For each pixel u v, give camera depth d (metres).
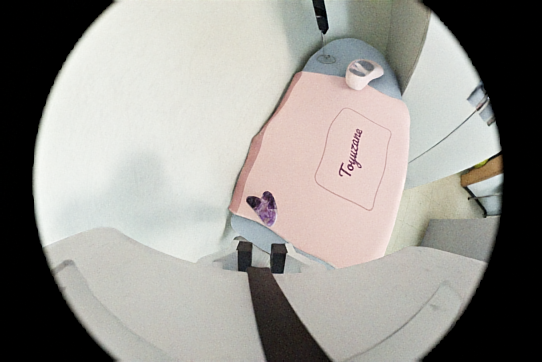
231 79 0.195
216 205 0.300
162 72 0.096
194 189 0.227
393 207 0.181
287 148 0.288
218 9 0.081
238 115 0.253
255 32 0.165
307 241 0.234
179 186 0.195
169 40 0.073
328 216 0.231
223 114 0.220
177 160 0.177
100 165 0.069
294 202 0.260
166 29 0.057
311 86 0.301
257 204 0.278
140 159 0.121
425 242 0.484
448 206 0.436
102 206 0.078
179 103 0.141
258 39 0.183
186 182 0.206
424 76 0.094
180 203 0.206
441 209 0.486
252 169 0.305
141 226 0.141
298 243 0.239
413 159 0.380
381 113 0.221
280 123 0.306
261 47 0.203
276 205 0.267
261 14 0.138
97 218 0.069
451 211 0.401
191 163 0.203
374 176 0.211
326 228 0.228
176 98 0.133
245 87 0.232
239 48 0.166
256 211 0.276
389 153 0.204
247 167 0.316
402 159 0.187
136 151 0.113
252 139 0.323
